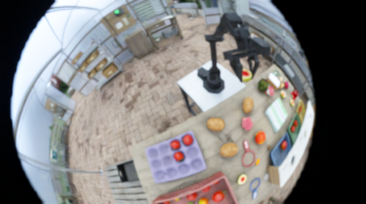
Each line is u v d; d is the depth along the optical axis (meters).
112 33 1.859
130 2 1.260
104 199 1.239
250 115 0.435
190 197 0.332
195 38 2.218
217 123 0.449
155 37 2.232
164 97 1.735
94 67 2.335
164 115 1.594
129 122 1.798
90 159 1.831
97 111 2.412
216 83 0.665
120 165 1.255
